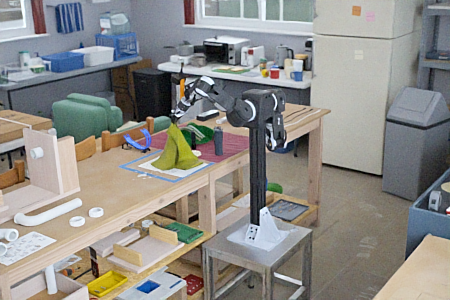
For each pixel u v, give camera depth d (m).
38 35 6.184
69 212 2.401
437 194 2.283
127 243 2.932
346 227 4.086
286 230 3.039
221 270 3.208
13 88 5.414
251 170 2.844
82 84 6.868
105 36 6.448
